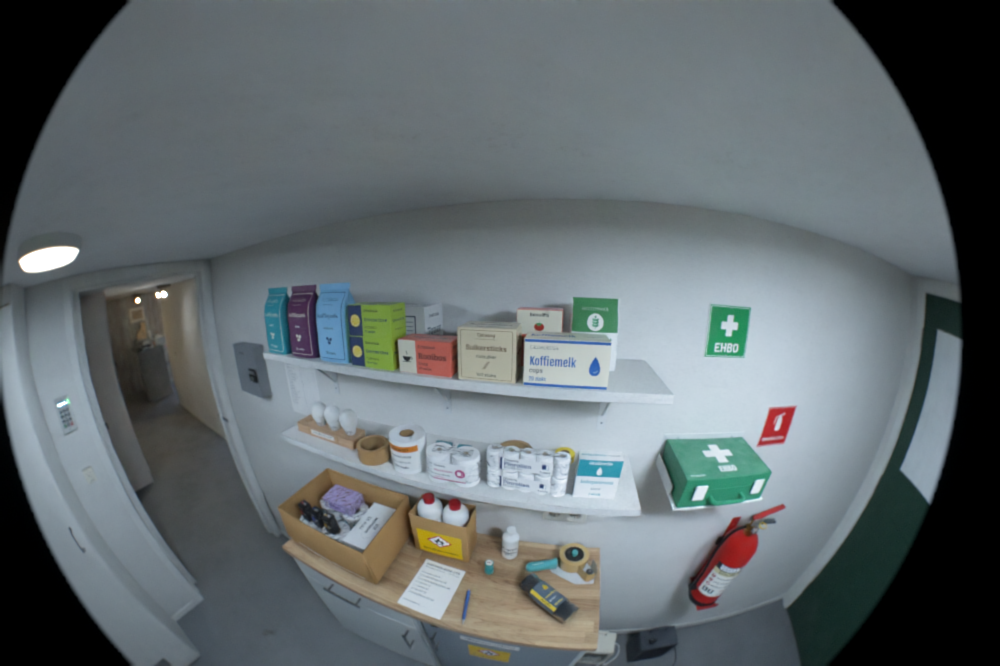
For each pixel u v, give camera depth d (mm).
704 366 651
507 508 912
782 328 550
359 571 669
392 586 688
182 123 146
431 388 897
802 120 117
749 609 651
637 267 664
